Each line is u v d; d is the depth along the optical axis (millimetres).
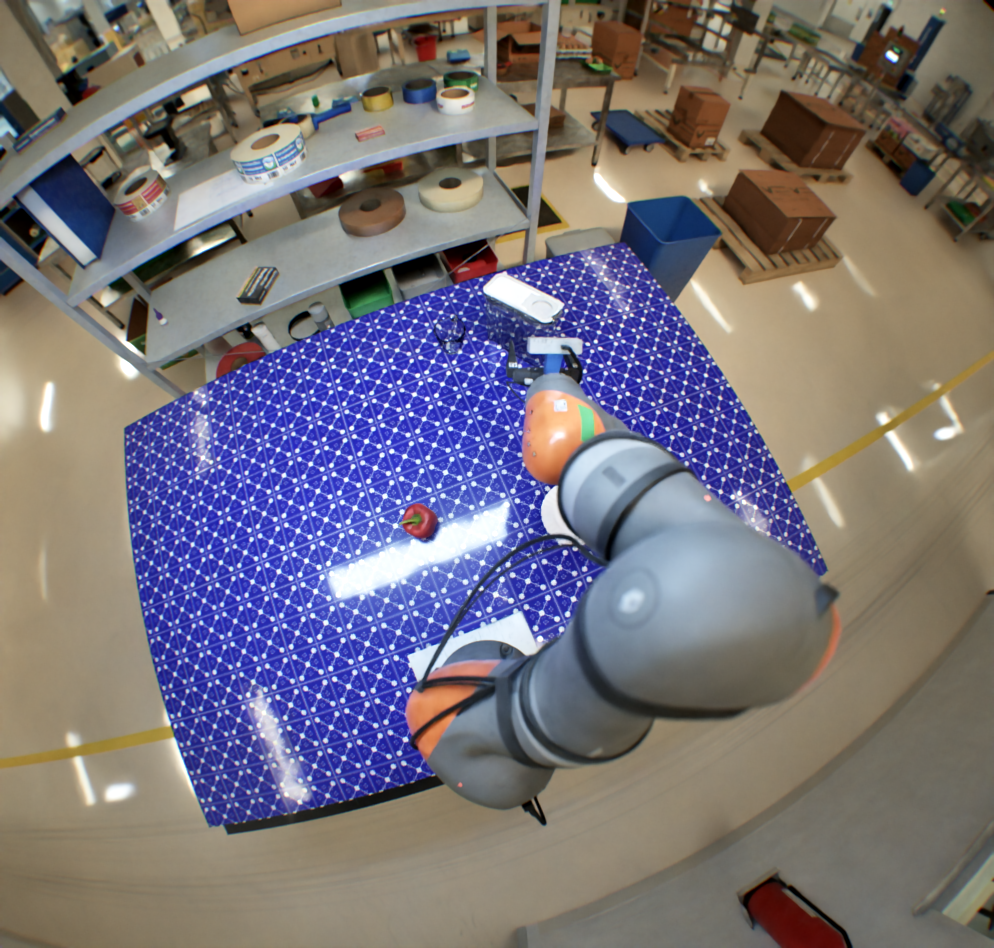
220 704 865
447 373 1125
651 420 1081
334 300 1645
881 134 3044
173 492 1032
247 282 1149
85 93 1675
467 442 1064
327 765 830
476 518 1007
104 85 2399
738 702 218
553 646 375
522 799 458
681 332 1171
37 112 1509
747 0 2516
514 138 2466
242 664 898
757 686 205
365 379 1124
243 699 872
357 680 894
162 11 3450
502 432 1072
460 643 907
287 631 925
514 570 969
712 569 212
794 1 5774
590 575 964
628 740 307
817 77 3773
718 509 345
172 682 876
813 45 3596
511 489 1027
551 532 973
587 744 309
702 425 1077
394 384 1117
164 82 456
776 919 729
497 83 1841
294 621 933
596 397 1101
